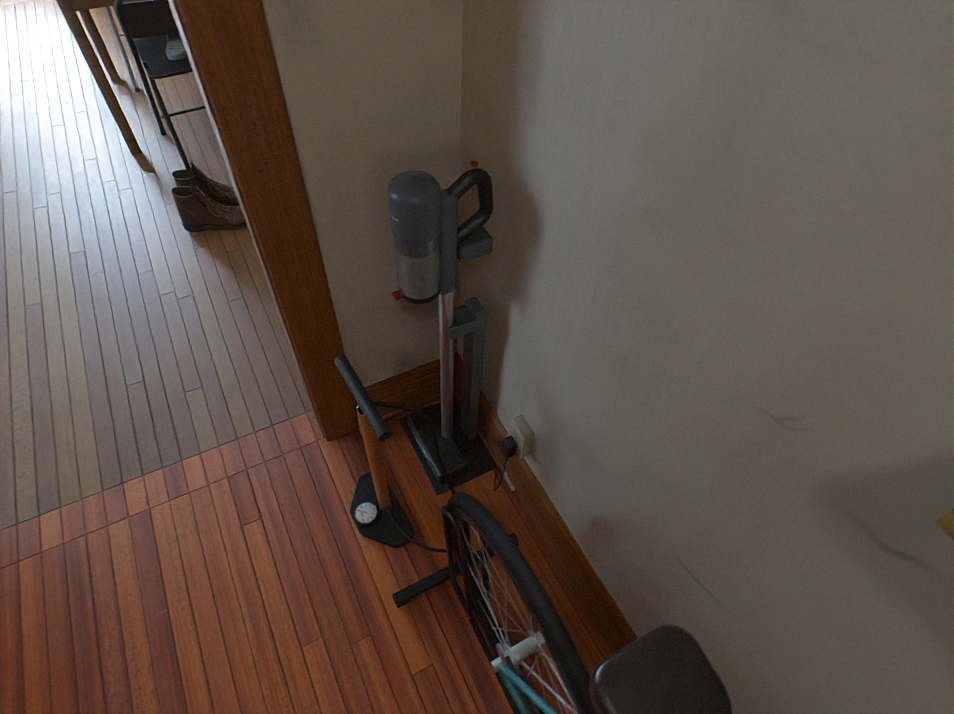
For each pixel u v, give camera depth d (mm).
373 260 1403
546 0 833
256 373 2009
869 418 599
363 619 1530
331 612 1538
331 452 1830
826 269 584
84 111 2996
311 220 1213
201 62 905
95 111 3000
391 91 1109
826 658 788
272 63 954
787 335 656
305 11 939
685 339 819
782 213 606
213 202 2403
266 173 1089
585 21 774
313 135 1099
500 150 1118
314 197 1198
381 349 1669
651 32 679
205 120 2981
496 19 968
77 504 1698
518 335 1359
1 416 1871
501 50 988
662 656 627
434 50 1090
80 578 1570
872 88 487
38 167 2691
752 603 897
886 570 647
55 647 1465
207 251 2379
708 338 776
